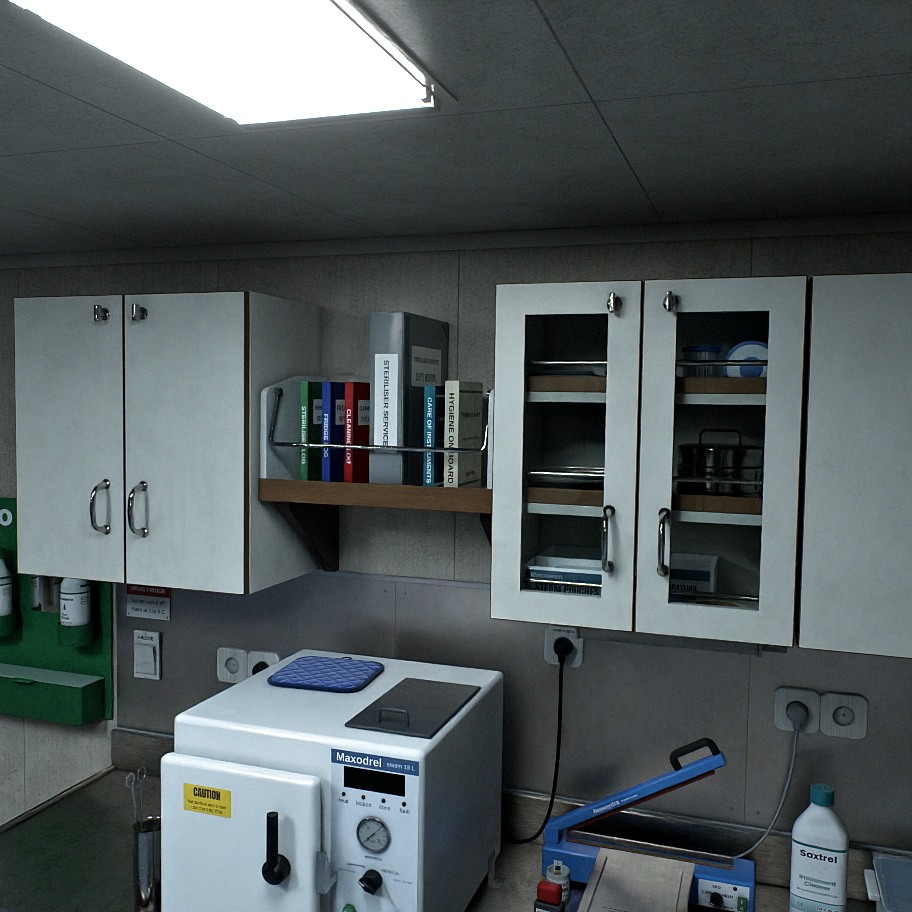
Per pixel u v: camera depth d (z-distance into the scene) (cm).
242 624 216.7
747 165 135.6
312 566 205.7
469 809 163.2
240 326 176.4
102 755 232.5
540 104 109.3
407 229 190.6
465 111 112.3
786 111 110.5
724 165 135.8
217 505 180.1
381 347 173.7
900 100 105.9
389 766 141.5
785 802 178.6
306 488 178.0
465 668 183.8
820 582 144.7
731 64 95.5
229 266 213.2
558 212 171.3
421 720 151.6
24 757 241.0
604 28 86.8
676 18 84.3
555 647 188.5
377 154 132.7
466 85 103.1
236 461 178.2
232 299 176.6
